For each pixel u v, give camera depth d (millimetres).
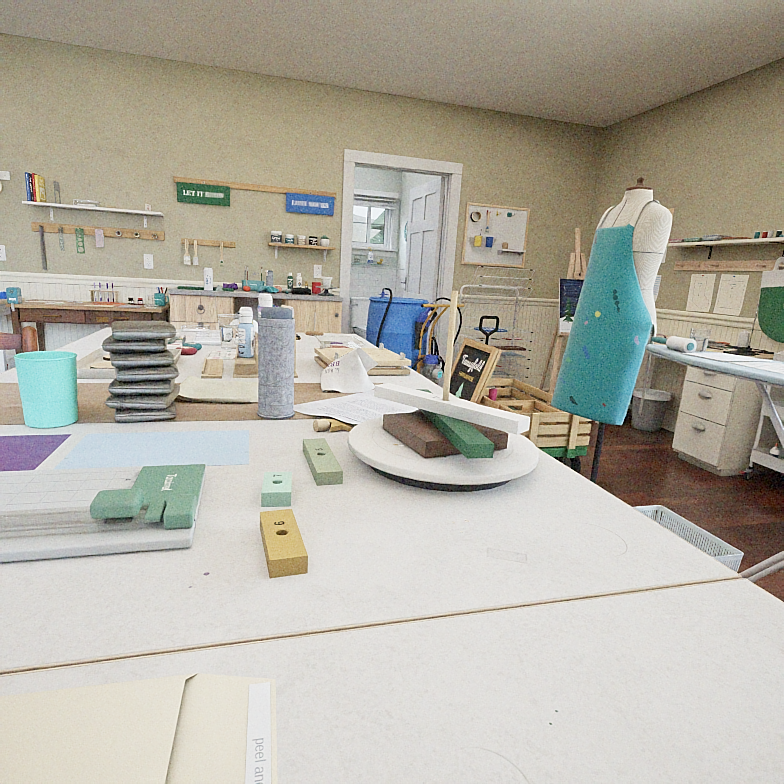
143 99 3892
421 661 324
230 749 258
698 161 3877
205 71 3955
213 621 349
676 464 3321
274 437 736
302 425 800
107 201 3985
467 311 4981
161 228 4125
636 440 3797
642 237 2082
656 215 2053
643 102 4187
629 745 274
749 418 3089
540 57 3467
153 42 3593
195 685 295
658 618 381
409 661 324
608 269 2167
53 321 3638
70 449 644
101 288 4113
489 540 480
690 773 260
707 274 3804
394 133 4423
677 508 2648
